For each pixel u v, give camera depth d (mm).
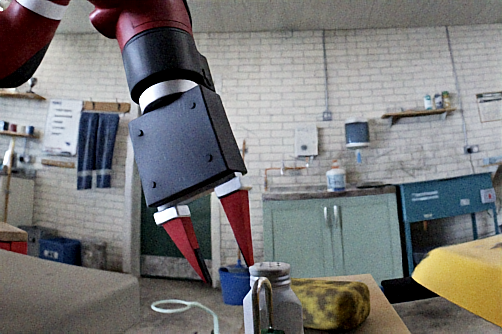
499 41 4107
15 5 542
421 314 1938
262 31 3946
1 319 66
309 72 3765
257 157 3318
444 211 2646
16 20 536
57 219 2752
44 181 2903
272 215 2585
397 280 533
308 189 3195
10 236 379
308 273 2394
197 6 3337
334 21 3828
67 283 119
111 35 370
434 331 1640
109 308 122
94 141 3048
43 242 2308
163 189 288
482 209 2663
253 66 3742
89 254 2412
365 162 3383
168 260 2888
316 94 3665
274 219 2571
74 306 100
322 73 3772
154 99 320
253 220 3035
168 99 330
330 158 3378
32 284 106
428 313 1939
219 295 2469
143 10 361
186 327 1729
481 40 4093
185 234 278
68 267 145
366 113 3614
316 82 3724
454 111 3686
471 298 362
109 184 2880
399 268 2449
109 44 3688
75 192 2914
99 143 3046
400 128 3564
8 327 65
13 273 112
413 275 531
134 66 333
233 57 3768
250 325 269
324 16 3707
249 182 305
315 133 3390
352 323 320
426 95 3587
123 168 3107
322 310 332
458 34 4107
